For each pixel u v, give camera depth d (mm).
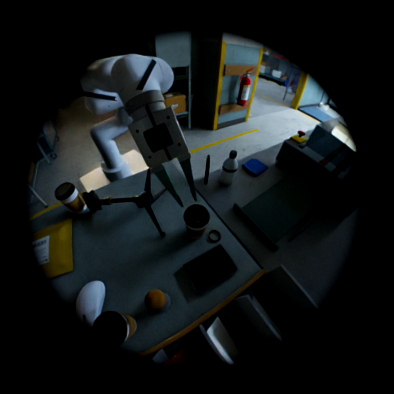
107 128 559
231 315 313
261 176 682
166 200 513
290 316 303
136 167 809
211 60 1754
